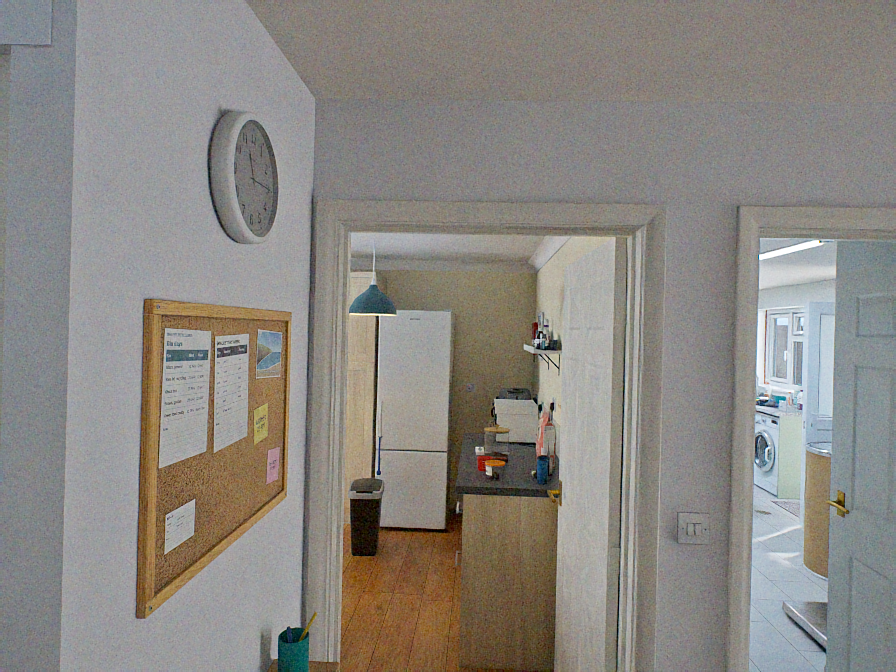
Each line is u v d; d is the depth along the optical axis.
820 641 3.121
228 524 1.096
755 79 1.420
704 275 1.562
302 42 1.293
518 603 2.850
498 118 1.589
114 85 0.741
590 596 1.901
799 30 1.189
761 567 4.202
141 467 0.817
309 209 1.586
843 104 1.545
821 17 1.139
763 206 1.537
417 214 1.586
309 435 1.613
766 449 6.119
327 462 1.601
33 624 0.672
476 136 1.592
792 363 7.201
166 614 0.900
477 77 1.449
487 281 5.376
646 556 1.551
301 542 1.591
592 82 1.461
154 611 0.865
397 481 4.730
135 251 0.795
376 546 4.246
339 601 1.670
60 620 0.670
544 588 2.844
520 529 2.850
